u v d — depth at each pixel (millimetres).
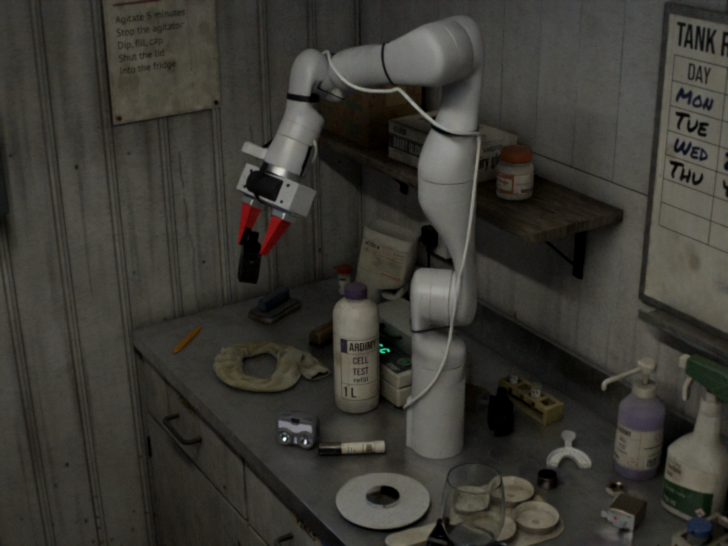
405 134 2058
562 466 1842
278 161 1802
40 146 2115
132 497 2509
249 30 2280
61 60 2081
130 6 2112
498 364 2181
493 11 2016
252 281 1838
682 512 1691
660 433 1772
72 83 2108
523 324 2143
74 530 2450
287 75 2367
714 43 1580
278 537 1847
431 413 1835
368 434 1943
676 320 1760
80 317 2286
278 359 2166
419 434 1865
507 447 1899
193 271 2401
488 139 1964
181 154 2290
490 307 2216
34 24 2024
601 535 1665
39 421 2312
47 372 2285
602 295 1937
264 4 2274
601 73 1814
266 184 1798
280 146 1805
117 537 2522
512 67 2007
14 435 2289
